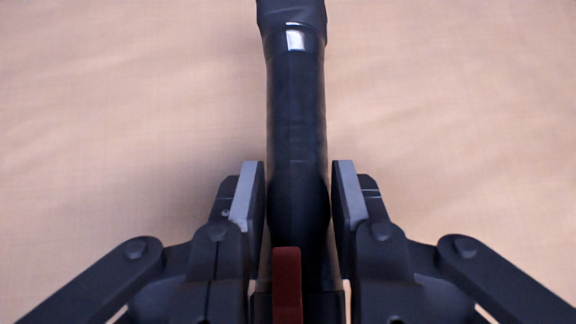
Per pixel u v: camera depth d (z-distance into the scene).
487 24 0.248
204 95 0.223
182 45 0.232
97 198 0.201
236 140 0.215
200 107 0.220
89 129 0.213
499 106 0.230
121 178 0.205
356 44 0.239
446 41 0.243
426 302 0.066
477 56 0.240
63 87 0.220
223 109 0.220
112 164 0.207
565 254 0.203
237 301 0.067
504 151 0.220
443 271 0.084
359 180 0.122
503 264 0.080
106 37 0.232
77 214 0.198
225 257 0.084
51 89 0.219
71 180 0.203
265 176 0.209
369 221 0.095
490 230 0.205
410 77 0.233
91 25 0.234
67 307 0.072
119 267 0.082
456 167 0.216
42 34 0.230
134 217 0.199
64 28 0.232
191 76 0.226
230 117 0.219
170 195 0.203
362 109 0.225
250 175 0.119
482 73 0.236
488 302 0.074
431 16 0.248
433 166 0.215
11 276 0.187
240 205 0.104
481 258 0.082
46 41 0.229
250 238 0.101
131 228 0.197
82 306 0.073
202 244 0.088
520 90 0.234
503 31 0.247
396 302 0.066
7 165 0.204
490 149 0.220
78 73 0.223
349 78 0.231
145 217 0.199
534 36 0.247
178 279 0.086
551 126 0.227
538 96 0.233
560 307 0.070
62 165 0.205
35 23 0.233
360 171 0.212
